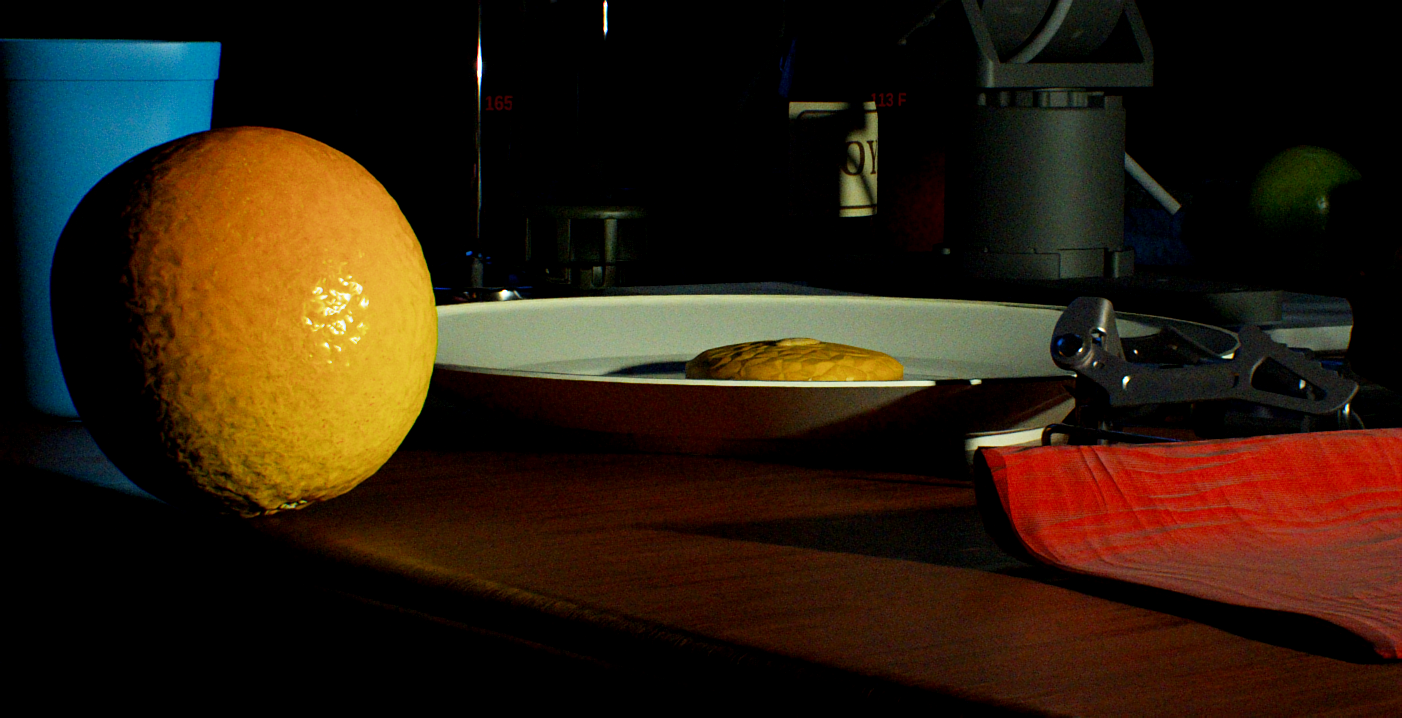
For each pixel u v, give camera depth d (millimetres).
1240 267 1480
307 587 697
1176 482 700
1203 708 538
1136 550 676
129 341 690
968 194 1158
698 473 807
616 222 1318
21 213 875
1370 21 4743
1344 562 673
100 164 875
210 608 727
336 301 694
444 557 678
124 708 3726
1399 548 691
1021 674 564
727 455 840
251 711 3830
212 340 686
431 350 722
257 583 711
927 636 598
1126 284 1130
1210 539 689
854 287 1214
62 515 782
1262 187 1427
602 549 691
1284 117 4874
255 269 688
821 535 713
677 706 599
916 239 1408
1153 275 1171
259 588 710
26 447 840
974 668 569
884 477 804
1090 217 1153
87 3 3497
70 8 3486
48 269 876
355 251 700
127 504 760
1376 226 4753
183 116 885
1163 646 591
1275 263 1433
